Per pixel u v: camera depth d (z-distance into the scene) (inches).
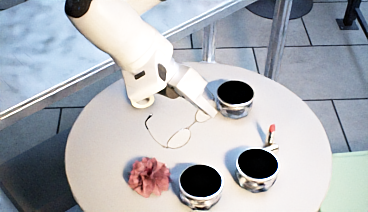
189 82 33.70
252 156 43.02
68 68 51.89
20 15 58.41
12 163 69.39
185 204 42.20
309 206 42.09
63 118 88.82
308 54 101.52
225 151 46.23
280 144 46.84
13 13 58.69
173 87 33.90
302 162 45.37
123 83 52.56
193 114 49.49
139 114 49.45
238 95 48.18
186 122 48.74
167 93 34.55
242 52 101.83
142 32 32.18
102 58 53.02
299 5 112.93
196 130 48.02
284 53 101.69
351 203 55.16
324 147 46.61
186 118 49.11
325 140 47.21
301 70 98.09
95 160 45.42
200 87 34.31
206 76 53.38
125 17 31.06
